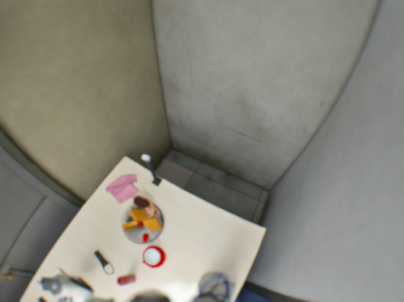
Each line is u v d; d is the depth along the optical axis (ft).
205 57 3.771
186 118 5.793
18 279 1.423
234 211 5.930
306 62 2.686
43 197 2.348
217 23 3.003
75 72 2.404
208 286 1.468
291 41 2.562
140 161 5.727
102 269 2.317
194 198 3.459
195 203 3.386
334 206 1.774
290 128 3.996
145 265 2.502
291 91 3.309
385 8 0.934
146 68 4.209
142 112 4.854
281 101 3.619
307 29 2.228
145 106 4.874
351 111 2.088
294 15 2.172
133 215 2.852
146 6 3.092
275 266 2.531
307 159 3.646
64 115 2.526
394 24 0.839
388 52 1.091
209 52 3.622
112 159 4.322
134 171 3.832
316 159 3.090
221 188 6.553
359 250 0.925
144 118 5.060
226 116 4.845
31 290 1.467
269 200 5.756
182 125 6.193
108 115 3.652
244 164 6.053
